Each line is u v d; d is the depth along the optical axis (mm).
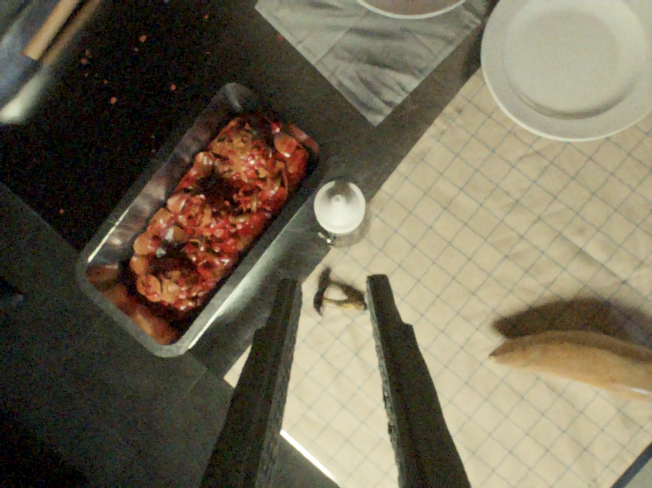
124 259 297
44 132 321
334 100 295
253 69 303
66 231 317
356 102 293
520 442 276
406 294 286
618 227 272
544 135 256
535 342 245
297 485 1161
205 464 1193
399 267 287
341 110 295
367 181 292
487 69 261
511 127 280
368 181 292
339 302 270
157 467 1209
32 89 323
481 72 283
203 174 282
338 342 291
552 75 271
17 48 325
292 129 259
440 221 285
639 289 269
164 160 257
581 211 274
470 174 283
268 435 68
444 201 285
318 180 245
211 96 254
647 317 268
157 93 311
